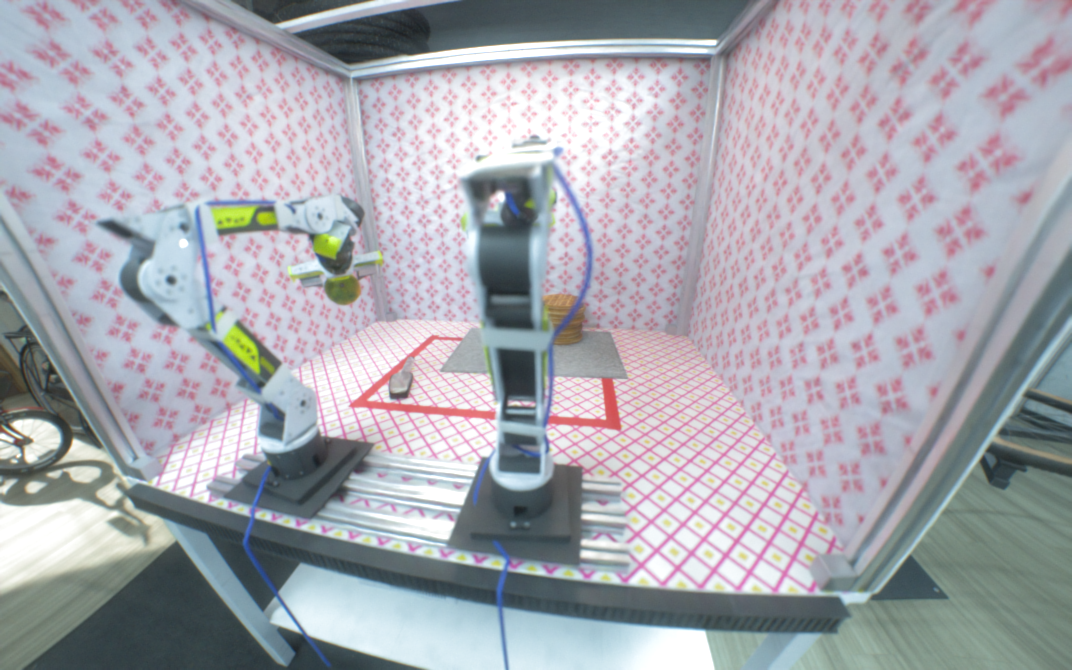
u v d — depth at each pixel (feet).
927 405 1.098
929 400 1.091
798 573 1.352
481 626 2.864
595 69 3.303
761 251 2.448
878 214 1.356
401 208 4.210
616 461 2.100
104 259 1.670
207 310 1.209
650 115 3.405
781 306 2.167
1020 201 0.804
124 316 1.805
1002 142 0.843
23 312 1.345
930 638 2.956
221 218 1.202
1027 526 4.064
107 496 4.717
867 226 1.426
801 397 1.904
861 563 1.195
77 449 5.728
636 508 1.753
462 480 1.899
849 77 1.466
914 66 1.108
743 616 1.222
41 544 3.834
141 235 0.963
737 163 2.853
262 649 3.049
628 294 4.233
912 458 1.037
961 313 0.981
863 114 1.401
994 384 0.804
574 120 3.538
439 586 1.426
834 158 1.633
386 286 4.687
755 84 2.463
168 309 1.069
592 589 1.362
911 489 1.025
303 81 3.017
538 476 1.446
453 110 3.662
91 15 1.474
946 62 0.989
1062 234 0.657
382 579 1.503
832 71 1.585
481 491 1.664
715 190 3.377
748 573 1.377
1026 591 3.291
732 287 2.944
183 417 2.215
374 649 2.633
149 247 1.094
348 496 1.803
